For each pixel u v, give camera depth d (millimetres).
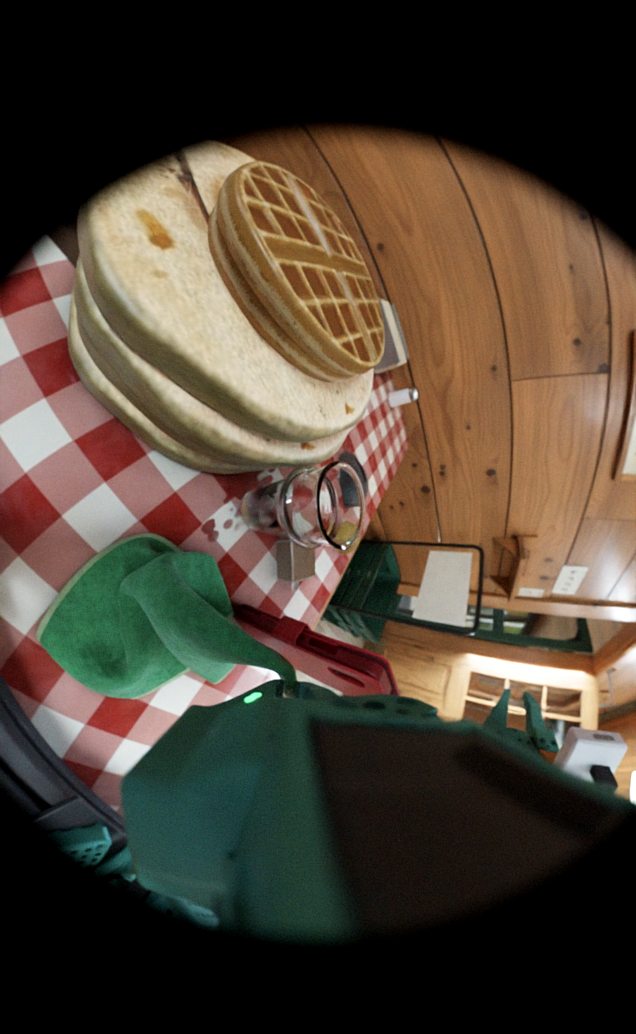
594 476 500
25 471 87
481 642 1736
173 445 151
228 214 53
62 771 72
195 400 113
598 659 1079
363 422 458
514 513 738
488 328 418
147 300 61
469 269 337
